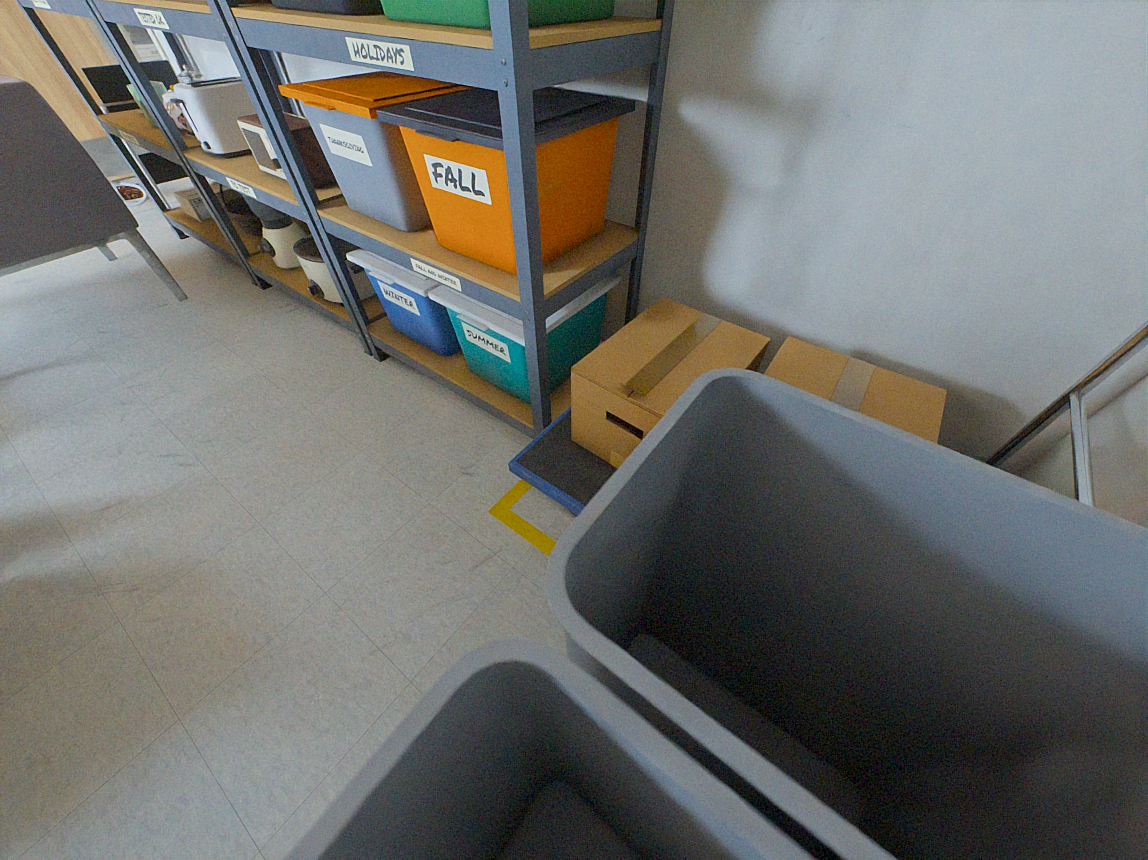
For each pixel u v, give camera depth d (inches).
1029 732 17.63
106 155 105.03
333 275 52.73
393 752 8.08
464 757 11.40
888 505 15.35
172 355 61.23
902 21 25.75
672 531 23.72
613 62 28.93
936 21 24.99
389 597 38.26
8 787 29.22
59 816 28.27
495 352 44.57
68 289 73.05
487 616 37.24
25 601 37.66
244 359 60.80
